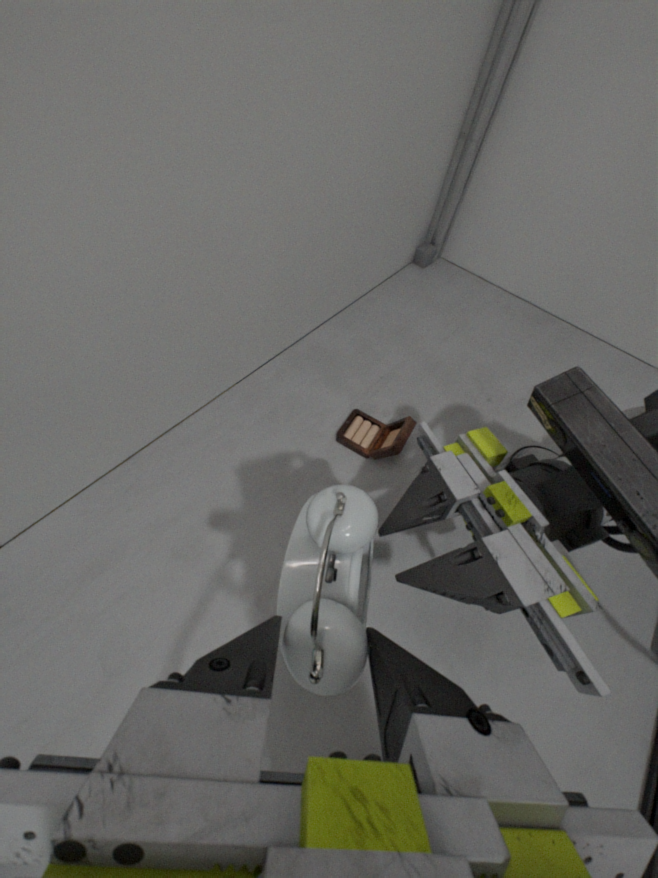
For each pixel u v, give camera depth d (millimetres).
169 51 192
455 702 107
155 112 205
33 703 268
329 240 422
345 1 250
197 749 75
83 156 193
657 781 265
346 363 506
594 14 367
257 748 78
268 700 90
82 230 215
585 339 583
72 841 57
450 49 369
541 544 180
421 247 646
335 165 348
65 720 264
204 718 82
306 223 371
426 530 372
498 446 225
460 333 565
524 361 539
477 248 631
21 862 69
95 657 288
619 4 351
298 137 293
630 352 566
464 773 82
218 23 201
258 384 470
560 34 392
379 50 300
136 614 308
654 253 462
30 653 286
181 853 60
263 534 356
